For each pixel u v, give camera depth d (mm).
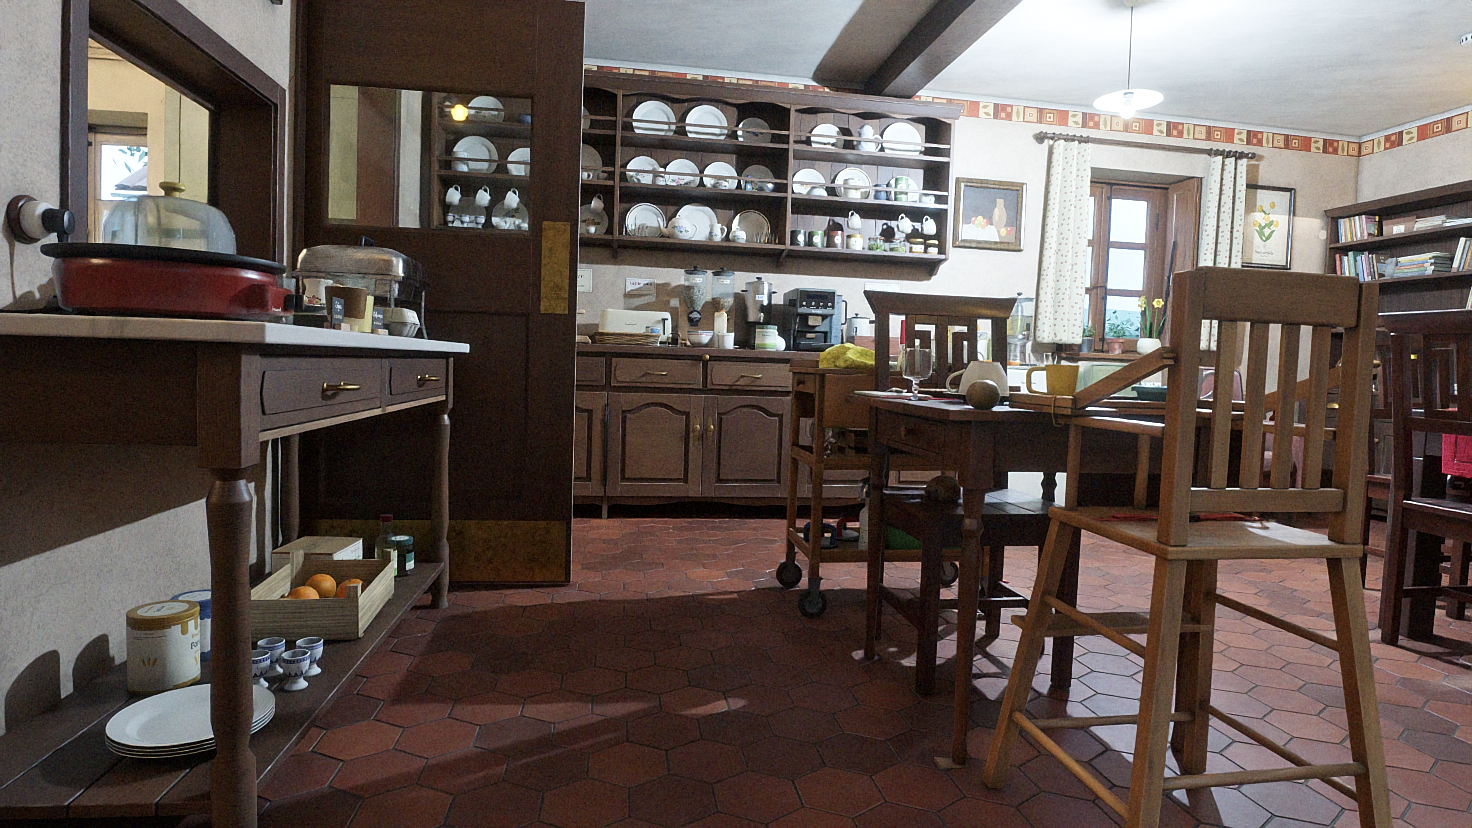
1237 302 1140
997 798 1483
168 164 3734
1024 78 4394
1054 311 4773
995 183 4720
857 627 2453
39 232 1329
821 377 2474
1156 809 1116
